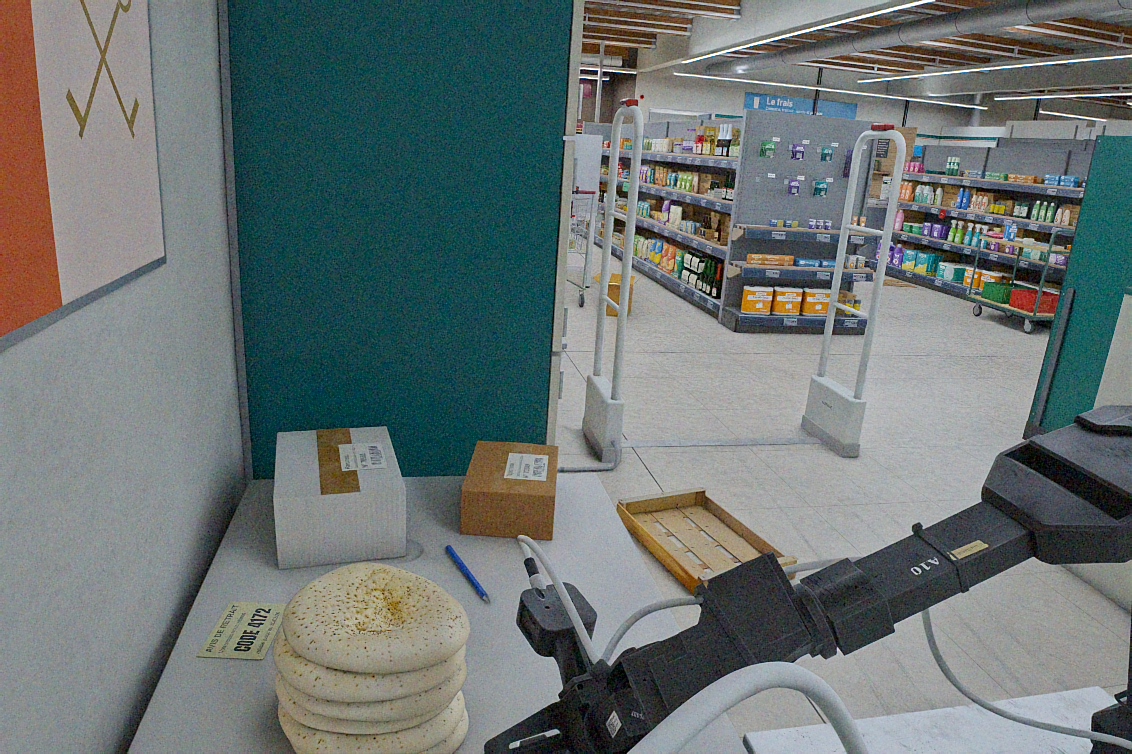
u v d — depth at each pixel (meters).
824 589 0.439
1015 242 7.108
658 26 13.307
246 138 1.061
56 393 0.559
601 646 0.823
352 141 1.090
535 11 1.083
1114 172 3.523
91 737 0.609
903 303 8.073
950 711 0.802
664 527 2.885
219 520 1.054
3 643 0.476
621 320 3.265
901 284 9.389
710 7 11.324
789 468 3.514
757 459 3.595
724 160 6.786
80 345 0.602
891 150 10.802
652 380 4.725
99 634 0.633
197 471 0.946
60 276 0.551
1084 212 3.702
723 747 0.688
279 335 1.156
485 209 1.158
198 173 0.938
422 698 0.616
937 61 14.412
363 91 1.072
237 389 1.169
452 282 1.183
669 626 0.866
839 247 3.761
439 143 1.115
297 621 0.626
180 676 0.727
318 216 1.114
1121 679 2.118
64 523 0.571
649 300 7.237
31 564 0.517
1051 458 0.461
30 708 0.508
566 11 1.091
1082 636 2.323
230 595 0.863
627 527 2.846
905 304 8.022
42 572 0.533
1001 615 2.422
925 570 0.427
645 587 0.942
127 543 0.704
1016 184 7.982
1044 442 0.472
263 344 1.156
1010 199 8.508
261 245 1.110
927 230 9.427
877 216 10.552
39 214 0.516
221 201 1.057
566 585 0.561
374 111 1.084
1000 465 0.475
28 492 0.515
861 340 6.199
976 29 8.801
